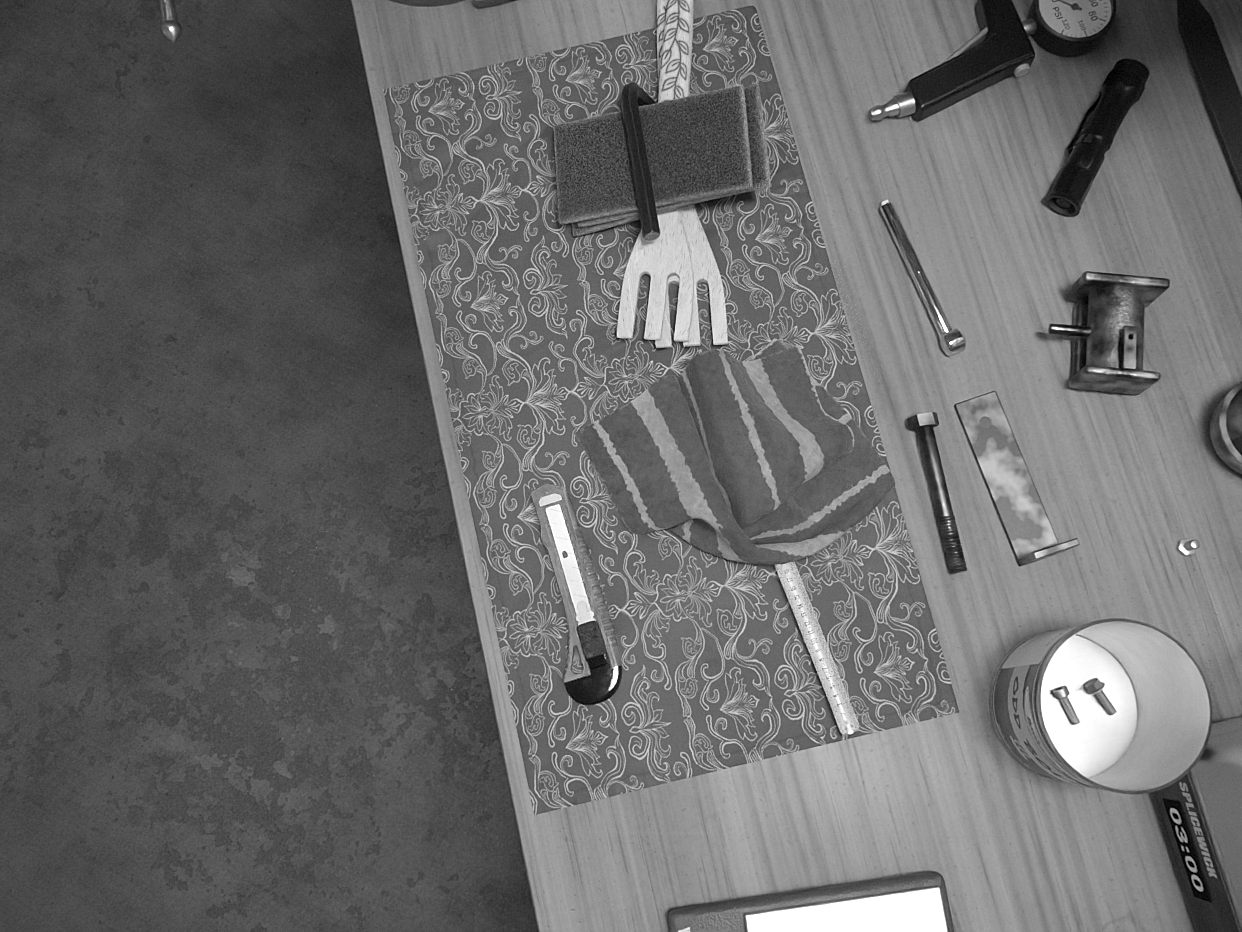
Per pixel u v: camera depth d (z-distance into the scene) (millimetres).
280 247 1930
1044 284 897
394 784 1733
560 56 957
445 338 909
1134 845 806
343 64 1998
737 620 851
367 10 977
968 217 912
